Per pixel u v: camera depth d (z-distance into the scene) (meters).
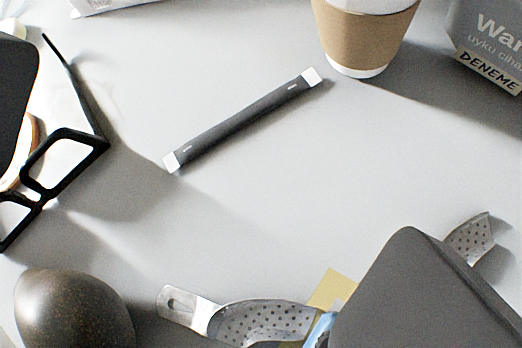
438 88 0.208
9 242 0.220
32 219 0.223
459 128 0.199
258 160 0.212
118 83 0.247
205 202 0.210
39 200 0.216
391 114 0.208
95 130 0.226
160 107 0.234
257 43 0.237
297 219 0.199
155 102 0.236
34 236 0.223
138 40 0.257
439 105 0.205
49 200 0.224
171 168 0.215
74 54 0.267
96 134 0.225
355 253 0.189
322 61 0.225
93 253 0.211
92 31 0.272
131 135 0.231
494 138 0.193
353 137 0.207
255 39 0.238
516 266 0.169
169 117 0.230
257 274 0.193
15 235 0.220
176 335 0.189
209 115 0.226
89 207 0.221
